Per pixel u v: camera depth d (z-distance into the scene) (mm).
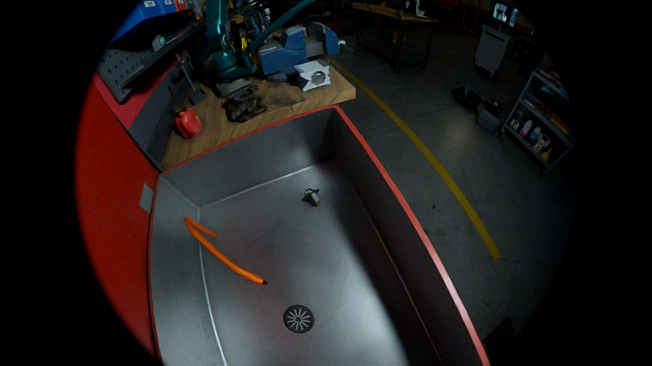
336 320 367
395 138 1646
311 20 5455
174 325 231
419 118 1790
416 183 1365
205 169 470
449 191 1291
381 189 378
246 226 530
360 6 2247
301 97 559
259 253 480
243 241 503
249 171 548
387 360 288
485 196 1217
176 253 368
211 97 658
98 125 189
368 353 306
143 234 286
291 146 539
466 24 4961
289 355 313
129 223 248
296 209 553
